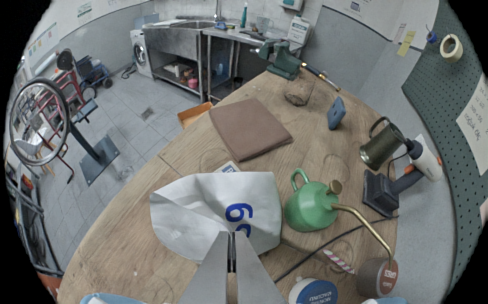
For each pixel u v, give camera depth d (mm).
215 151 311
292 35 1043
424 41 228
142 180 243
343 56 1037
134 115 1466
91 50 1245
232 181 179
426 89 251
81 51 1054
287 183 292
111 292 97
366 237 232
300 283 170
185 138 318
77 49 949
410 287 83
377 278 130
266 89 492
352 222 253
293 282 179
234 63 1722
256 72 1666
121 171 1052
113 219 183
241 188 178
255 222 185
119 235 171
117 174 1026
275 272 189
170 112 1571
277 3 968
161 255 175
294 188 269
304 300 130
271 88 502
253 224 184
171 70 1767
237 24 1298
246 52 1535
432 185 180
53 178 694
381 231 240
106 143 1160
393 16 484
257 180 192
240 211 170
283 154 334
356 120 495
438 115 189
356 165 352
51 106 859
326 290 138
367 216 263
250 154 306
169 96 1746
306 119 427
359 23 739
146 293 126
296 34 1019
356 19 730
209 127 348
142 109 1542
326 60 1158
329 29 935
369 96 872
